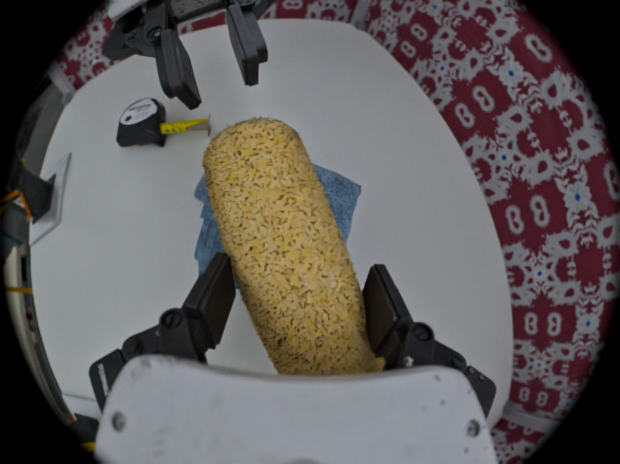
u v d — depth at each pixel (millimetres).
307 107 267
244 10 53
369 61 339
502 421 202
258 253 88
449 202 282
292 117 258
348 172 253
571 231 133
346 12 351
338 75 301
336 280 94
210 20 272
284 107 260
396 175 269
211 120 234
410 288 236
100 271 162
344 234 192
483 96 224
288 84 273
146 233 189
